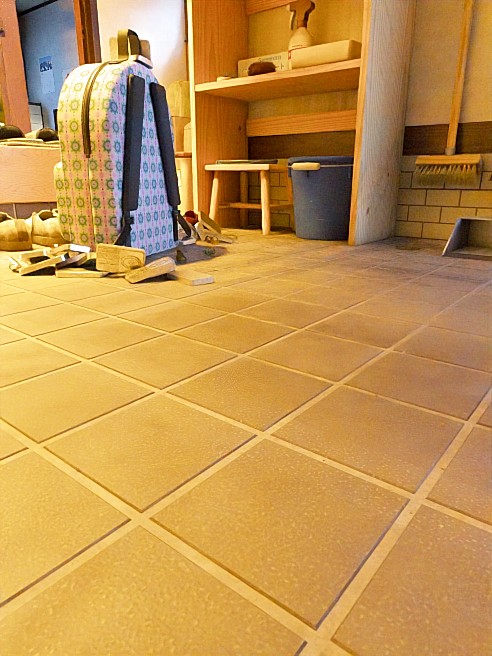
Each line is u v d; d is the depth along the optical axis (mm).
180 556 235
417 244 1344
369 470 305
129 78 956
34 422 363
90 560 232
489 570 227
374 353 508
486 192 1324
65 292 771
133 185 990
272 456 319
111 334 566
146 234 1095
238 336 560
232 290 789
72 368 465
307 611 205
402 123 1396
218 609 206
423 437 344
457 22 1274
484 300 730
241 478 296
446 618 202
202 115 1578
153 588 217
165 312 659
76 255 966
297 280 867
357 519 261
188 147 3723
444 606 208
